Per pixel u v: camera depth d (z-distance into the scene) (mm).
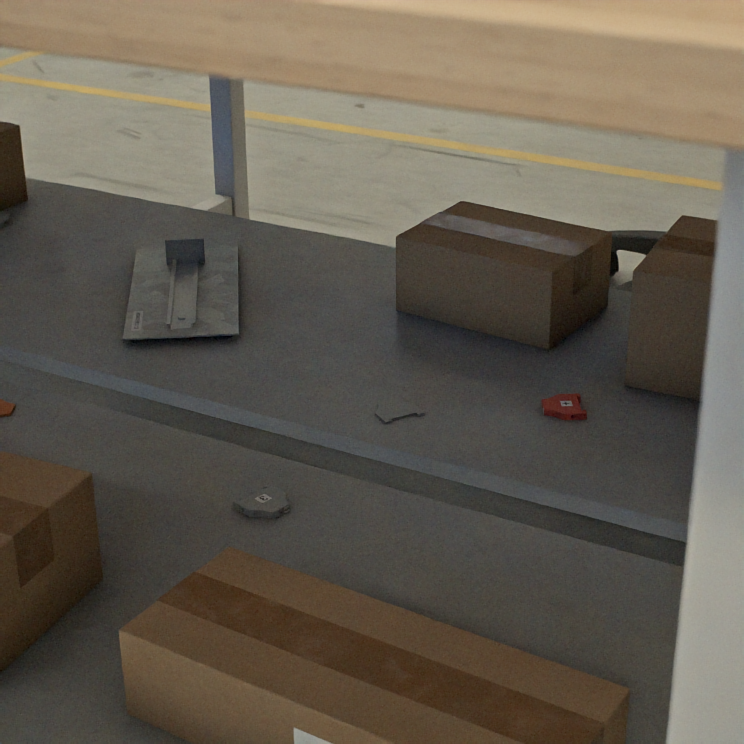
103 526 1398
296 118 3455
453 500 1867
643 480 1467
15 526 1188
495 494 1880
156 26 492
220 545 1366
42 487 1246
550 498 1457
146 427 1580
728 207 459
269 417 1602
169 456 1521
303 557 1346
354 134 3333
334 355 1741
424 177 3047
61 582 1252
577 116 429
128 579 1316
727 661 523
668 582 1303
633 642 1224
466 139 3289
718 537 505
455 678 1053
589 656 1207
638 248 2405
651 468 1489
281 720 1045
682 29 413
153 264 1979
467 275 1776
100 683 1180
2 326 1828
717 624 519
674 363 1619
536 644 1223
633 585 1300
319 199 2928
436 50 444
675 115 414
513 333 1768
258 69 479
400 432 1564
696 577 516
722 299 471
